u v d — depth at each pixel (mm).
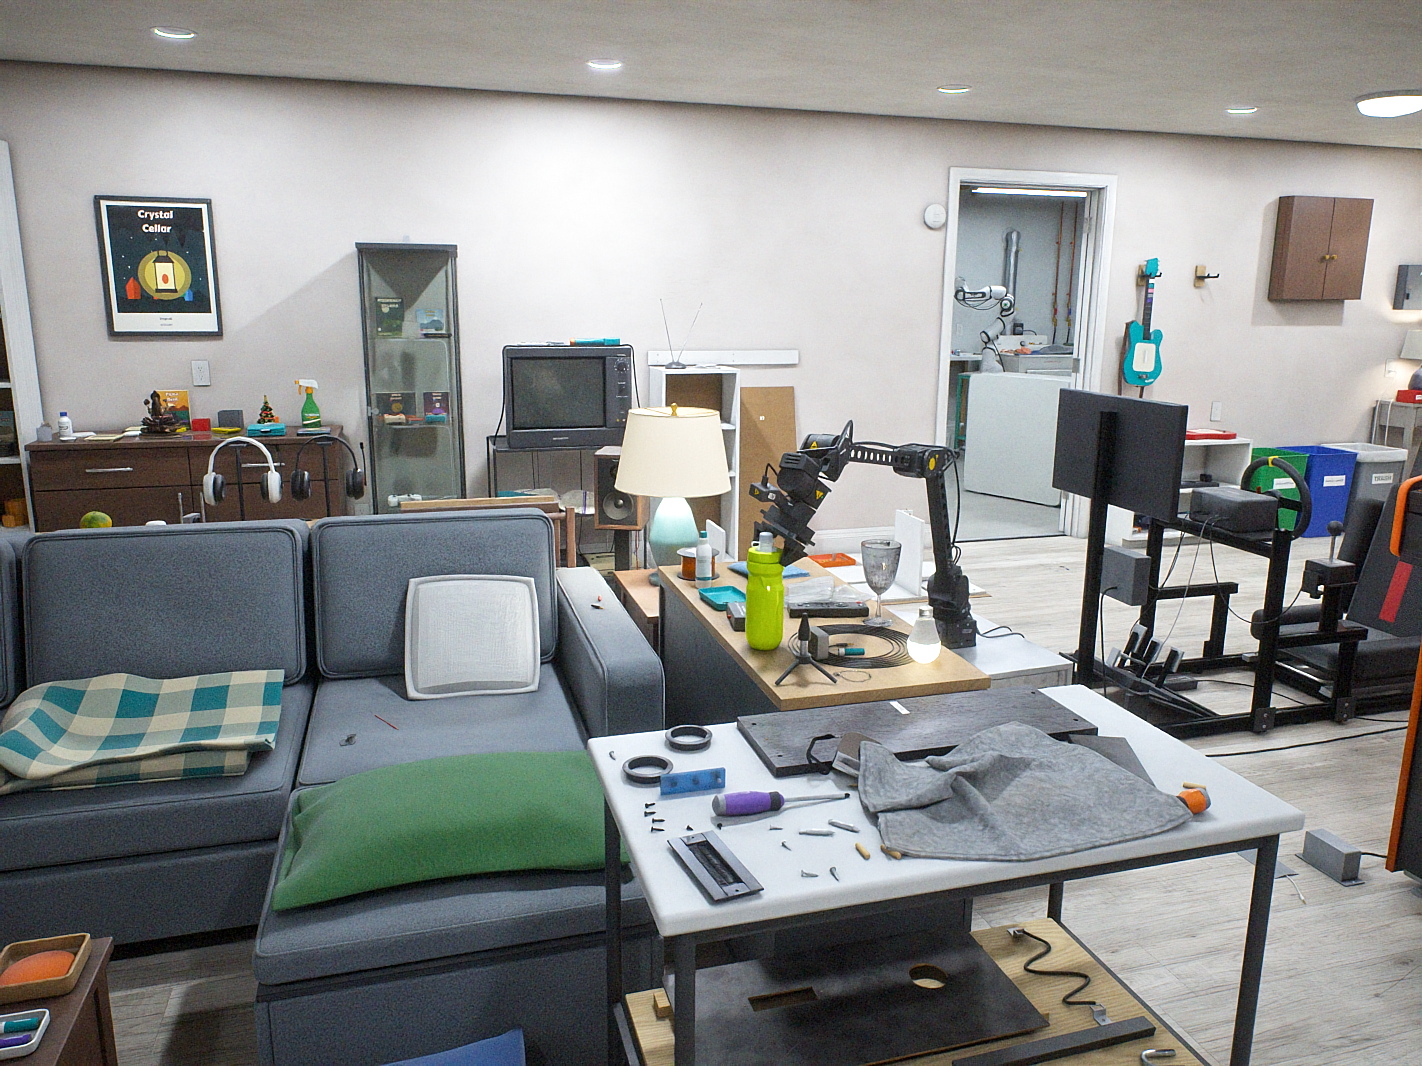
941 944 1793
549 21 3621
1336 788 3084
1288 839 2789
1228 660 4048
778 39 3845
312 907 1709
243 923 2185
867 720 1654
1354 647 3492
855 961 1744
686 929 1163
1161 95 4829
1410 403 6477
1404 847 2531
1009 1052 1545
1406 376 6765
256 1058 1958
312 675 2874
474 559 2777
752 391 5510
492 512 2994
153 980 2176
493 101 4867
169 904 2133
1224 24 3578
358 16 3579
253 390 4827
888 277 5605
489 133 4890
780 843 1311
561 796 1902
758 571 1953
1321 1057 1986
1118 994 1703
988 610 4814
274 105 4615
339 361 4908
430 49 4053
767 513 1981
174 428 4446
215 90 4539
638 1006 1663
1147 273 5959
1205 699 3763
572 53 4098
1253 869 2640
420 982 1674
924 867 1258
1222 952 2303
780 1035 1568
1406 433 6513
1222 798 1440
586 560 4977
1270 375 6455
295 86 4623
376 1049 1676
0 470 4576
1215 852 1393
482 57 4182
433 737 2371
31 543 2513
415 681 2610
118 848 2086
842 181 5424
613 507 3311
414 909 1704
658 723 2366
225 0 3397
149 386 4702
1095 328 6025
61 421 4333
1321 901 2502
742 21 3598
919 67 4289
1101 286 5974
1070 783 1436
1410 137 5989
